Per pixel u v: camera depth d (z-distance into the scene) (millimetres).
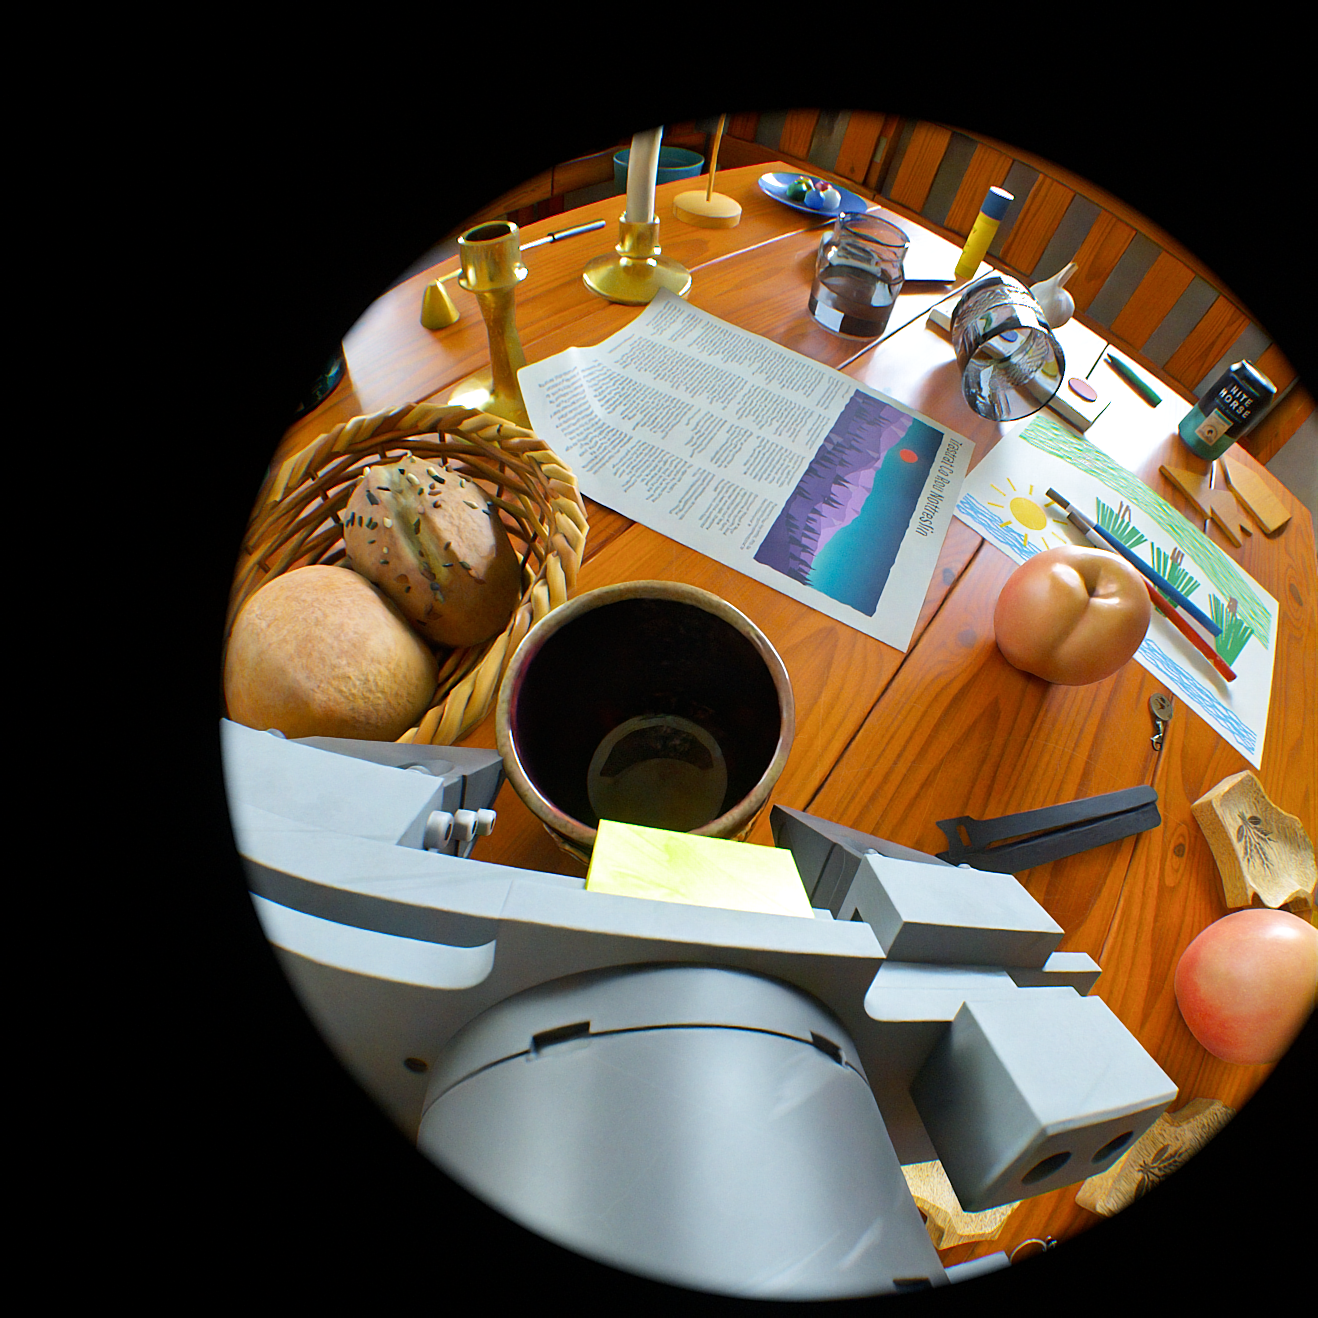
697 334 366
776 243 461
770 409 347
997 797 268
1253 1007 189
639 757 222
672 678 213
